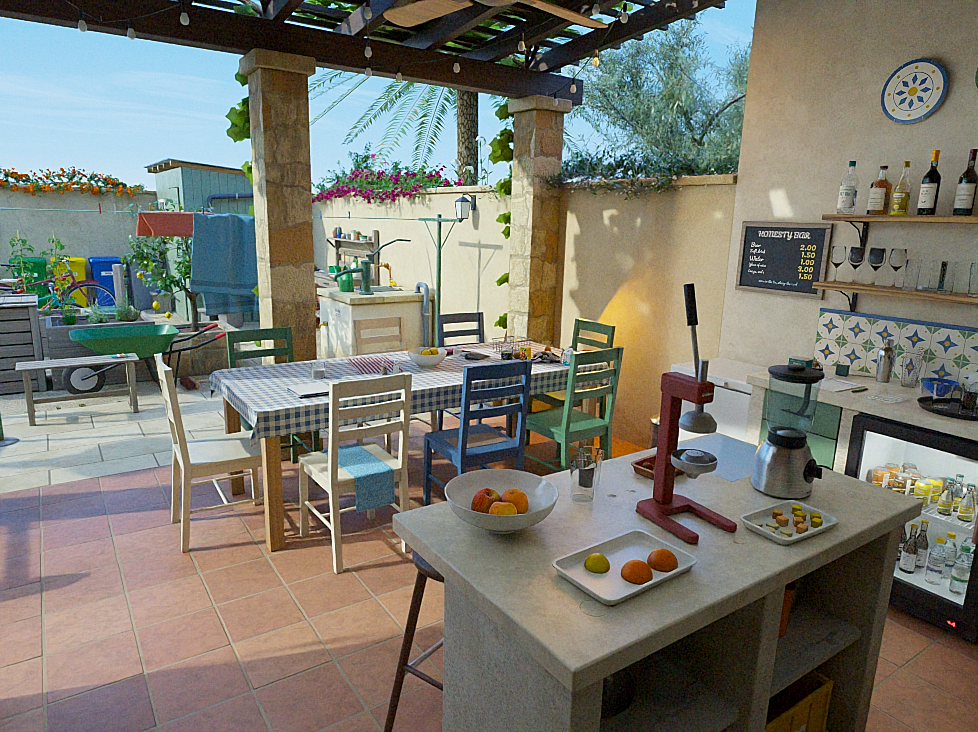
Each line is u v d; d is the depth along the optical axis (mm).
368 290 7140
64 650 2522
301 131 4160
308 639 2625
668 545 1532
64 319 6580
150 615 2753
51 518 3583
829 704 2080
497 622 1324
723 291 4246
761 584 1443
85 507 3724
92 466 4317
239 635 2638
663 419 1720
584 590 1365
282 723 2192
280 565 3172
